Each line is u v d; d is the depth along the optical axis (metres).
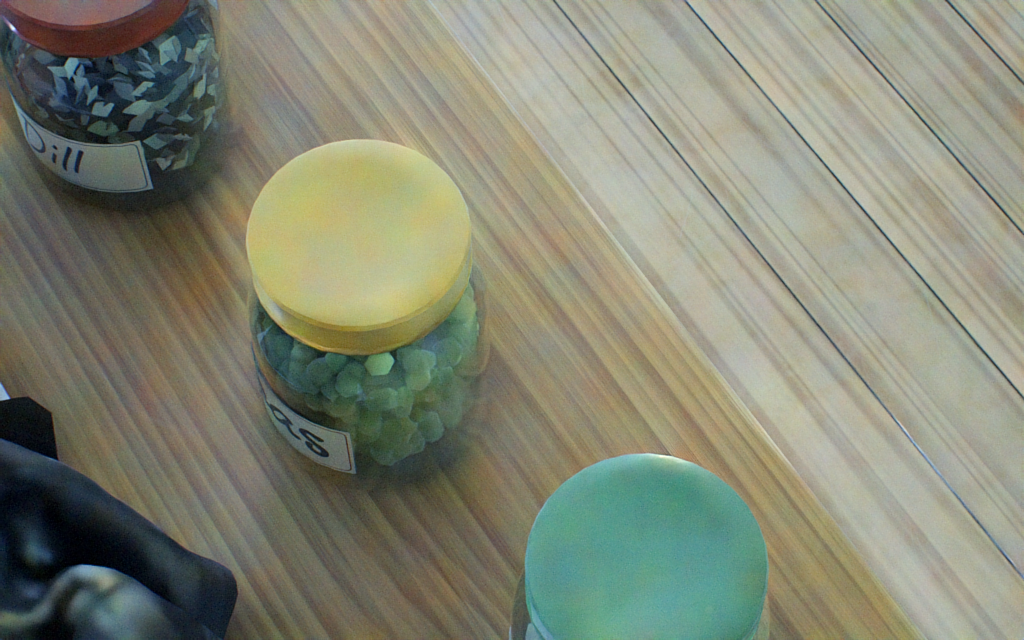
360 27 0.658
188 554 0.536
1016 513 1.399
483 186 0.630
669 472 0.490
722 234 1.502
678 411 0.594
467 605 0.564
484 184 0.630
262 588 0.565
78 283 0.610
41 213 0.622
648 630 0.471
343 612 0.562
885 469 1.412
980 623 1.359
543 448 0.587
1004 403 1.440
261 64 0.650
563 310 0.609
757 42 1.588
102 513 0.519
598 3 1.602
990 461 1.417
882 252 1.498
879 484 1.406
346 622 0.560
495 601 0.564
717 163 1.532
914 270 1.493
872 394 1.440
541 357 0.602
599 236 0.622
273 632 0.558
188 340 0.602
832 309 1.473
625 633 0.471
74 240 0.617
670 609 0.474
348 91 0.646
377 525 0.575
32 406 0.577
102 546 0.523
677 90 1.564
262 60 0.651
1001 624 1.359
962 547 1.385
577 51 1.579
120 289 0.609
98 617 0.481
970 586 1.371
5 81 0.645
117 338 0.601
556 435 0.589
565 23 1.592
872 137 1.547
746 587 0.476
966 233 1.508
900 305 1.476
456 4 1.598
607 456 0.586
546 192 0.629
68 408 0.590
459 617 0.562
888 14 1.605
